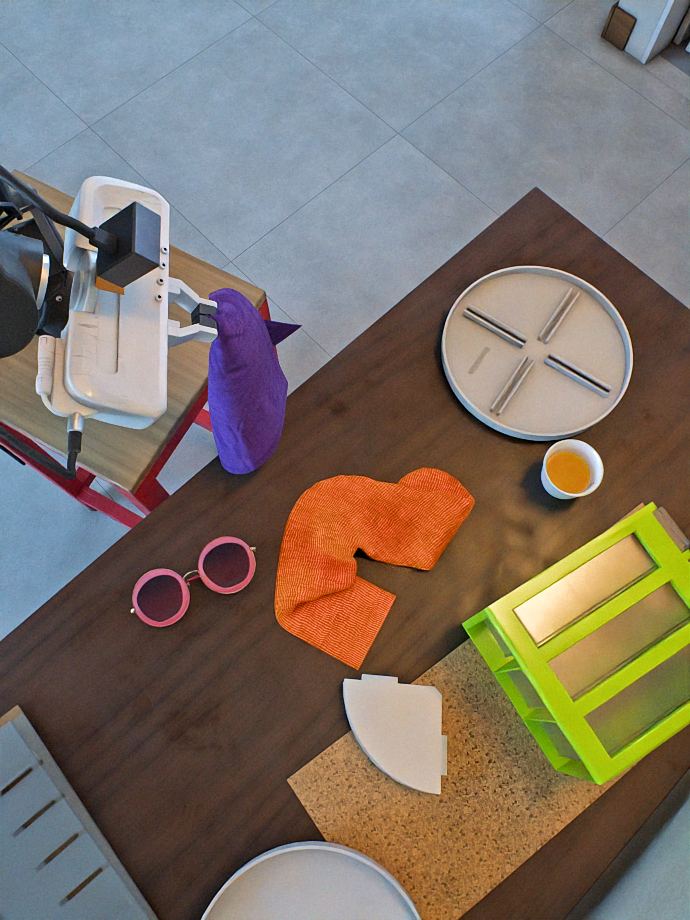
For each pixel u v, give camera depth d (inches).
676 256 70.32
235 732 28.60
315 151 74.13
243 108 75.93
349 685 28.57
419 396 33.41
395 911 26.01
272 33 79.46
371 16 80.41
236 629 29.91
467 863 27.02
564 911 26.63
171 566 30.75
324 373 33.76
